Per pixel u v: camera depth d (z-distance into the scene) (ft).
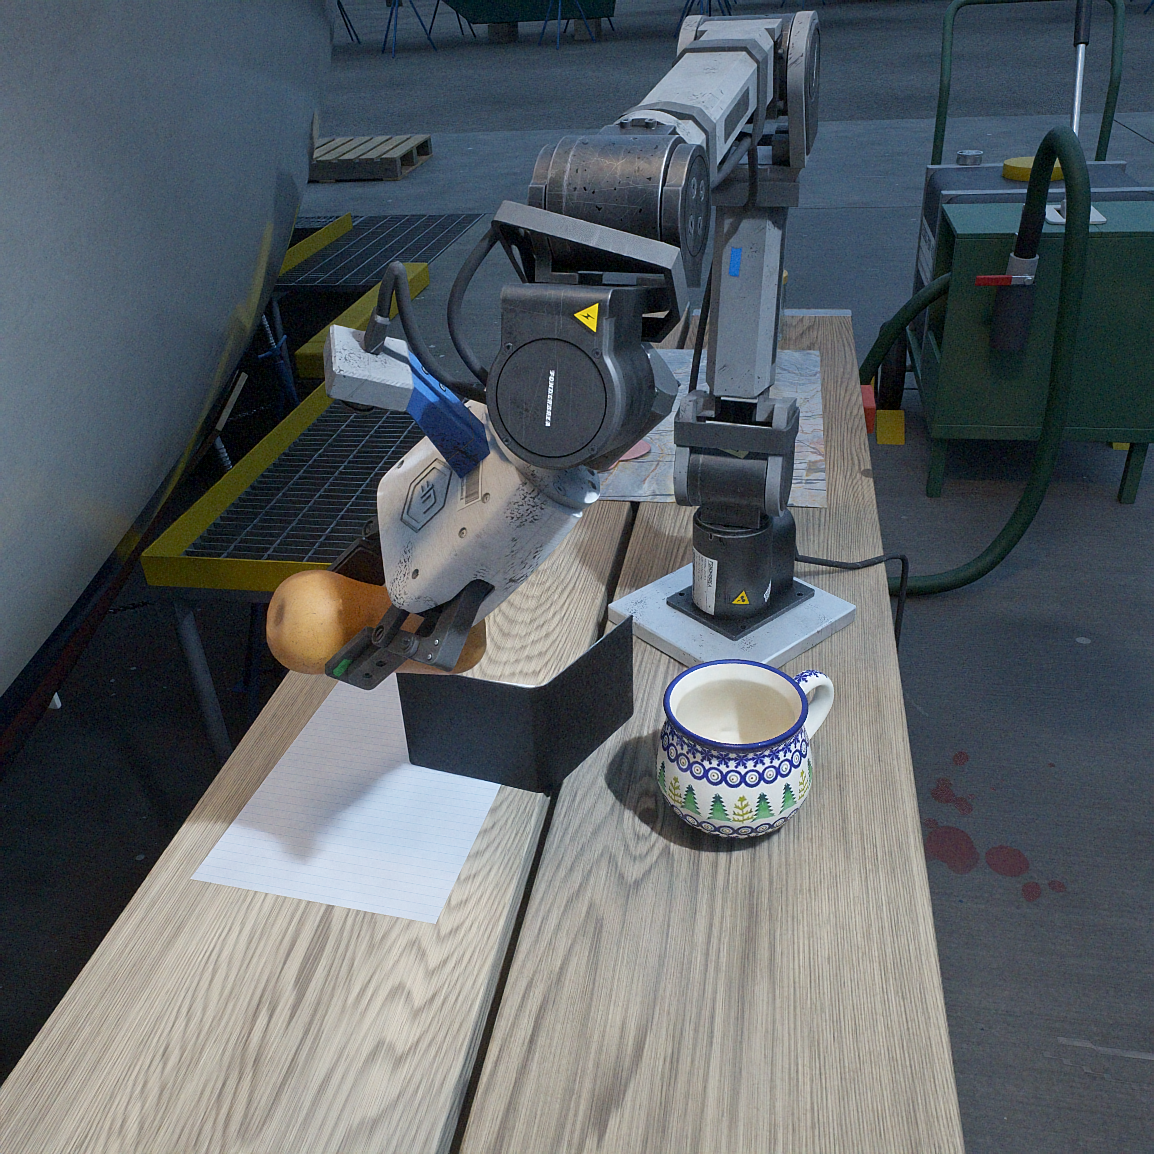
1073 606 6.635
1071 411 7.347
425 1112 1.719
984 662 6.181
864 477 3.633
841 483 3.603
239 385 9.051
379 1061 1.803
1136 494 7.711
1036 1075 3.953
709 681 2.252
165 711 14.669
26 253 3.272
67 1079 1.805
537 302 1.365
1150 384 7.157
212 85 4.793
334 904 2.108
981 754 5.498
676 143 1.493
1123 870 4.780
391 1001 1.906
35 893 11.867
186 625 7.765
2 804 13.185
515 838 2.240
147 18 3.986
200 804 2.384
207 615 16.798
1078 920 4.554
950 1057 1.756
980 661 6.192
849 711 2.546
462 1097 1.803
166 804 13.024
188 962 2.005
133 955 2.026
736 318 2.483
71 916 11.548
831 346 4.803
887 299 12.355
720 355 2.523
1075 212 5.810
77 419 3.850
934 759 5.484
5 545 3.504
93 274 3.759
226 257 5.495
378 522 1.935
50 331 3.496
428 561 1.675
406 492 1.802
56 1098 1.776
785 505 2.649
